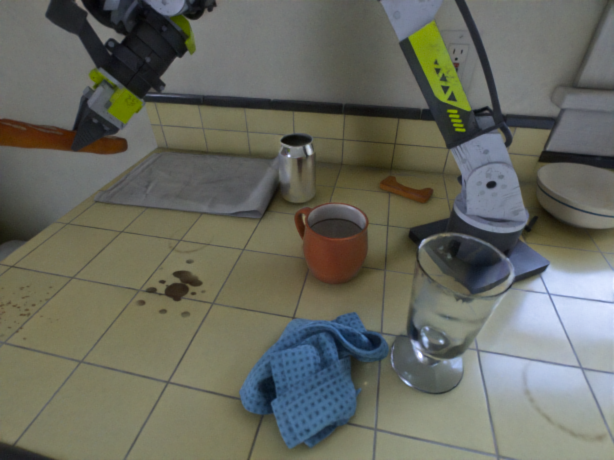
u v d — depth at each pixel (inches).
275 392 13.15
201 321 16.05
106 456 11.52
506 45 21.85
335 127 27.23
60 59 29.37
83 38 14.86
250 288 17.72
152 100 29.12
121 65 15.81
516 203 16.00
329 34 23.73
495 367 14.08
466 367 14.10
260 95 27.52
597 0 19.53
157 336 15.39
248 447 11.76
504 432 12.07
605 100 20.85
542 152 25.01
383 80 24.81
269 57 25.55
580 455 11.44
